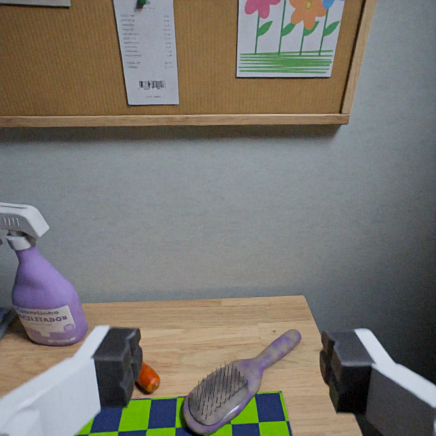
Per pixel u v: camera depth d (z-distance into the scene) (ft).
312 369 1.531
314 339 1.687
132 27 1.192
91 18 1.175
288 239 1.831
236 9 1.184
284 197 1.679
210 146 1.506
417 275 2.049
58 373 0.257
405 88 1.413
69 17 1.170
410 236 1.871
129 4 1.154
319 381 1.477
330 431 1.289
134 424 1.306
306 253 1.895
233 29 1.217
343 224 1.796
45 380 0.249
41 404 0.237
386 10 1.251
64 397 0.254
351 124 1.487
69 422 0.261
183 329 1.746
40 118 1.341
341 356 0.275
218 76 1.304
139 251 1.817
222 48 1.250
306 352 1.616
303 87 1.346
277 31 1.224
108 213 1.671
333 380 0.290
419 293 2.142
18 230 1.306
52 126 1.362
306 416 1.339
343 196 1.696
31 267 1.408
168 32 1.207
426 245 1.916
